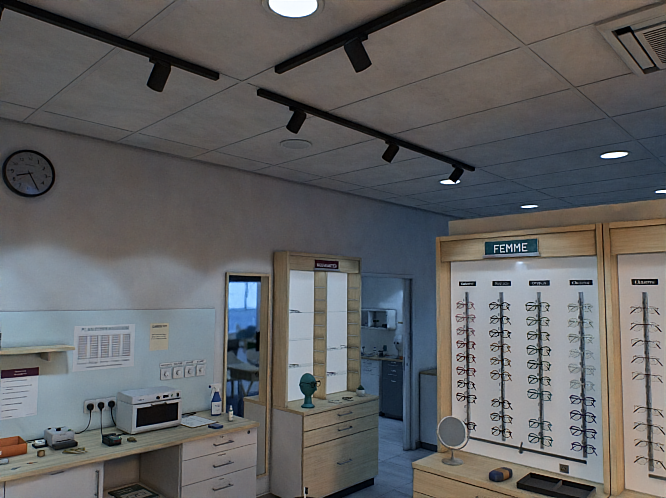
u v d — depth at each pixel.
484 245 3.059
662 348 2.480
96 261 3.499
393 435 6.608
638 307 2.540
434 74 2.468
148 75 2.501
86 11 1.923
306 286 4.862
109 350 3.518
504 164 4.161
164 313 3.830
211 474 3.379
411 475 5.140
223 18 1.975
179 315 3.918
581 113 2.969
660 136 3.362
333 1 1.854
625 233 2.528
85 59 2.326
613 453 2.482
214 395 3.862
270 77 2.520
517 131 3.316
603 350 2.549
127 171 3.694
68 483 2.741
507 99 2.773
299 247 4.870
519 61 2.316
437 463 2.951
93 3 1.869
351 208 5.441
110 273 3.563
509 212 6.570
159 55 2.237
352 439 4.620
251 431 3.632
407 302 6.121
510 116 3.038
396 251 5.970
